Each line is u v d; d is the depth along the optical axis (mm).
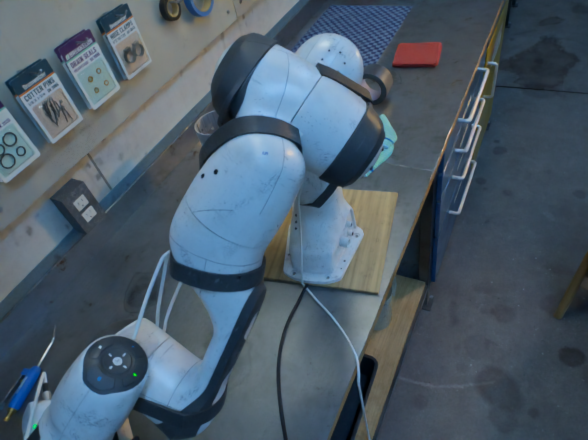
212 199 453
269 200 453
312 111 488
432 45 1605
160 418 560
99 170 1164
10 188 944
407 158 1244
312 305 975
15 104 917
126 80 1150
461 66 1510
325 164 514
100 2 1039
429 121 1339
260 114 483
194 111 1439
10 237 993
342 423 1488
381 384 1558
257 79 482
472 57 1536
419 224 1637
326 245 974
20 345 1037
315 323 944
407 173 1204
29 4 900
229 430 824
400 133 1324
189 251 478
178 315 1018
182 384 567
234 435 816
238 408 849
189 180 1345
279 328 950
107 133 1133
